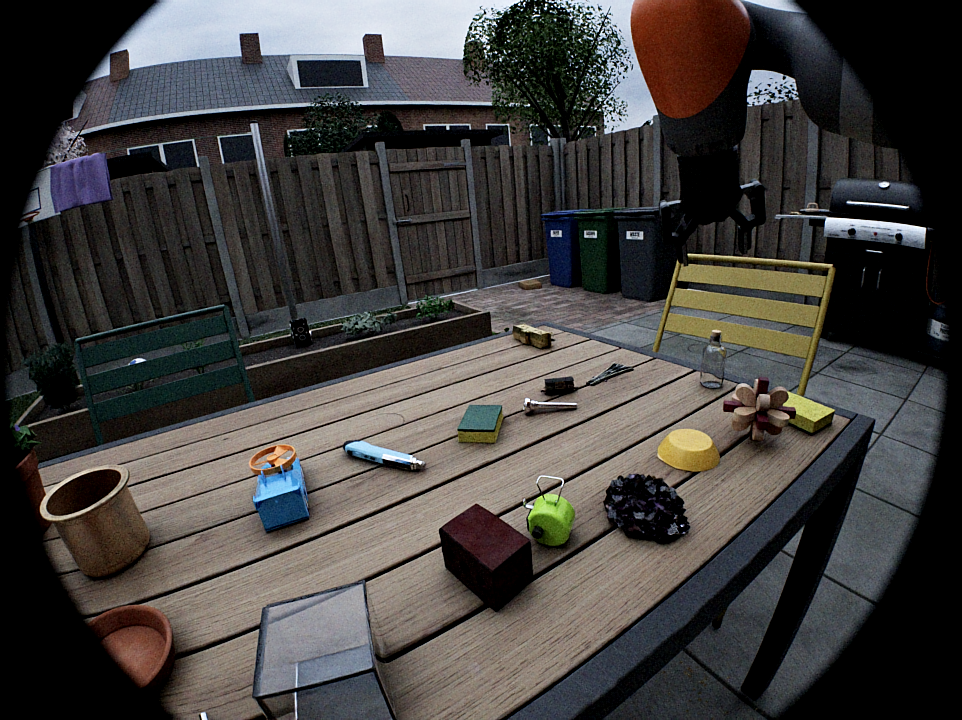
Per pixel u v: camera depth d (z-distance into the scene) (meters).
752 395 0.527
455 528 0.387
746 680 0.788
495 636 0.330
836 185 2.409
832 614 0.922
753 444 0.537
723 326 1.099
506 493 0.506
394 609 0.364
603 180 5.127
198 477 0.594
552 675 0.293
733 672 0.855
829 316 2.605
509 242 5.641
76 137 6.973
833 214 2.425
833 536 0.593
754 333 1.034
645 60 0.428
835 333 2.803
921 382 1.952
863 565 1.034
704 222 0.554
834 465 0.469
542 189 5.682
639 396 0.714
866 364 2.268
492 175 5.264
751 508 0.428
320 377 1.953
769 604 1.007
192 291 3.975
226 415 0.796
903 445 1.503
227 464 0.624
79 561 0.383
